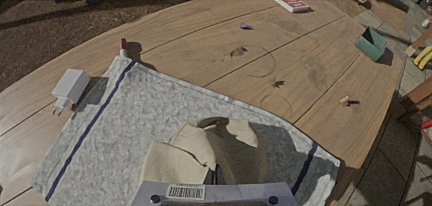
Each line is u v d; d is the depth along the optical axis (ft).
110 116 0.914
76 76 0.938
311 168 0.846
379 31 7.484
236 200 0.305
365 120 1.065
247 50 1.323
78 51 1.207
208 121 0.902
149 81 1.069
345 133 0.995
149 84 1.058
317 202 0.738
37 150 0.740
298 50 1.396
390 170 3.228
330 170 0.821
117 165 0.774
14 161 0.669
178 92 1.044
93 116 0.901
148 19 1.476
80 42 4.807
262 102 1.073
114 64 1.095
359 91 1.218
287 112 1.049
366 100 1.173
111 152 0.805
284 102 1.088
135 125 0.903
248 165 0.726
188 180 0.710
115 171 0.756
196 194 0.317
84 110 0.914
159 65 1.170
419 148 3.601
